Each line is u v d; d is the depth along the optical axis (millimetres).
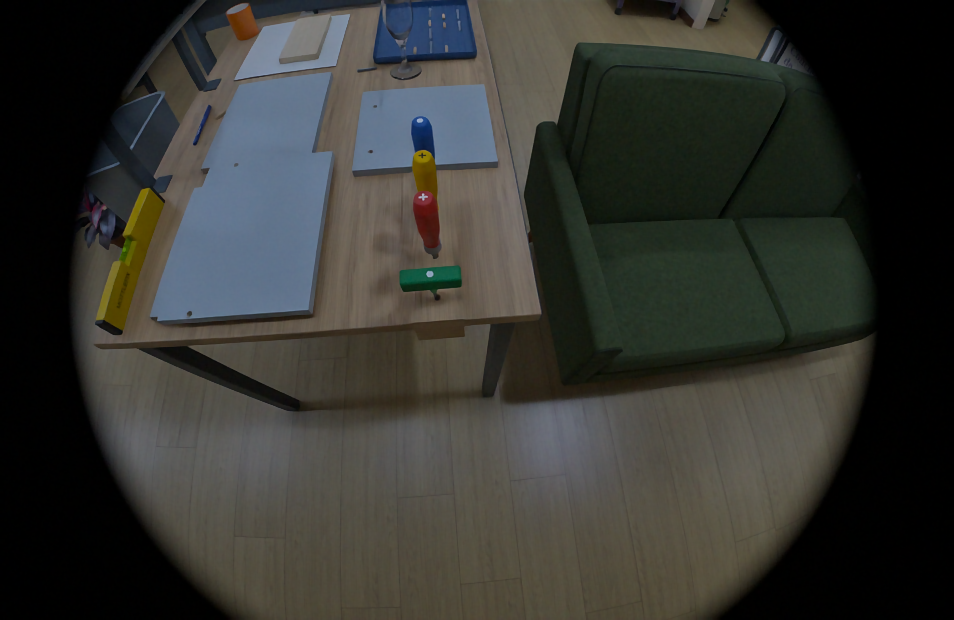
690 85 805
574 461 1175
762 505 1086
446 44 904
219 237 573
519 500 1119
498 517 1095
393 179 675
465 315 547
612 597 981
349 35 941
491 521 1090
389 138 706
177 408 1223
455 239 527
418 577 1011
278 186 625
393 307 552
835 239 1071
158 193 634
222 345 1344
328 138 731
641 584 995
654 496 1119
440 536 1067
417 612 964
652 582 996
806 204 1134
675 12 2611
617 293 969
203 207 604
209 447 1166
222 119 772
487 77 835
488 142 702
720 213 1205
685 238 1054
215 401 1242
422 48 894
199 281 534
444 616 960
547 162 1053
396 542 1056
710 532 1058
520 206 648
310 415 1232
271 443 1183
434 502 1114
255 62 883
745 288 977
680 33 2578
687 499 1111
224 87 836
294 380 1289
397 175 680
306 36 911
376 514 1093
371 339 1367
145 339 519
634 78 791
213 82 845
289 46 887
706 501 1105
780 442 1186
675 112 853
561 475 1154
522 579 1011
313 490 1119
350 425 1220
